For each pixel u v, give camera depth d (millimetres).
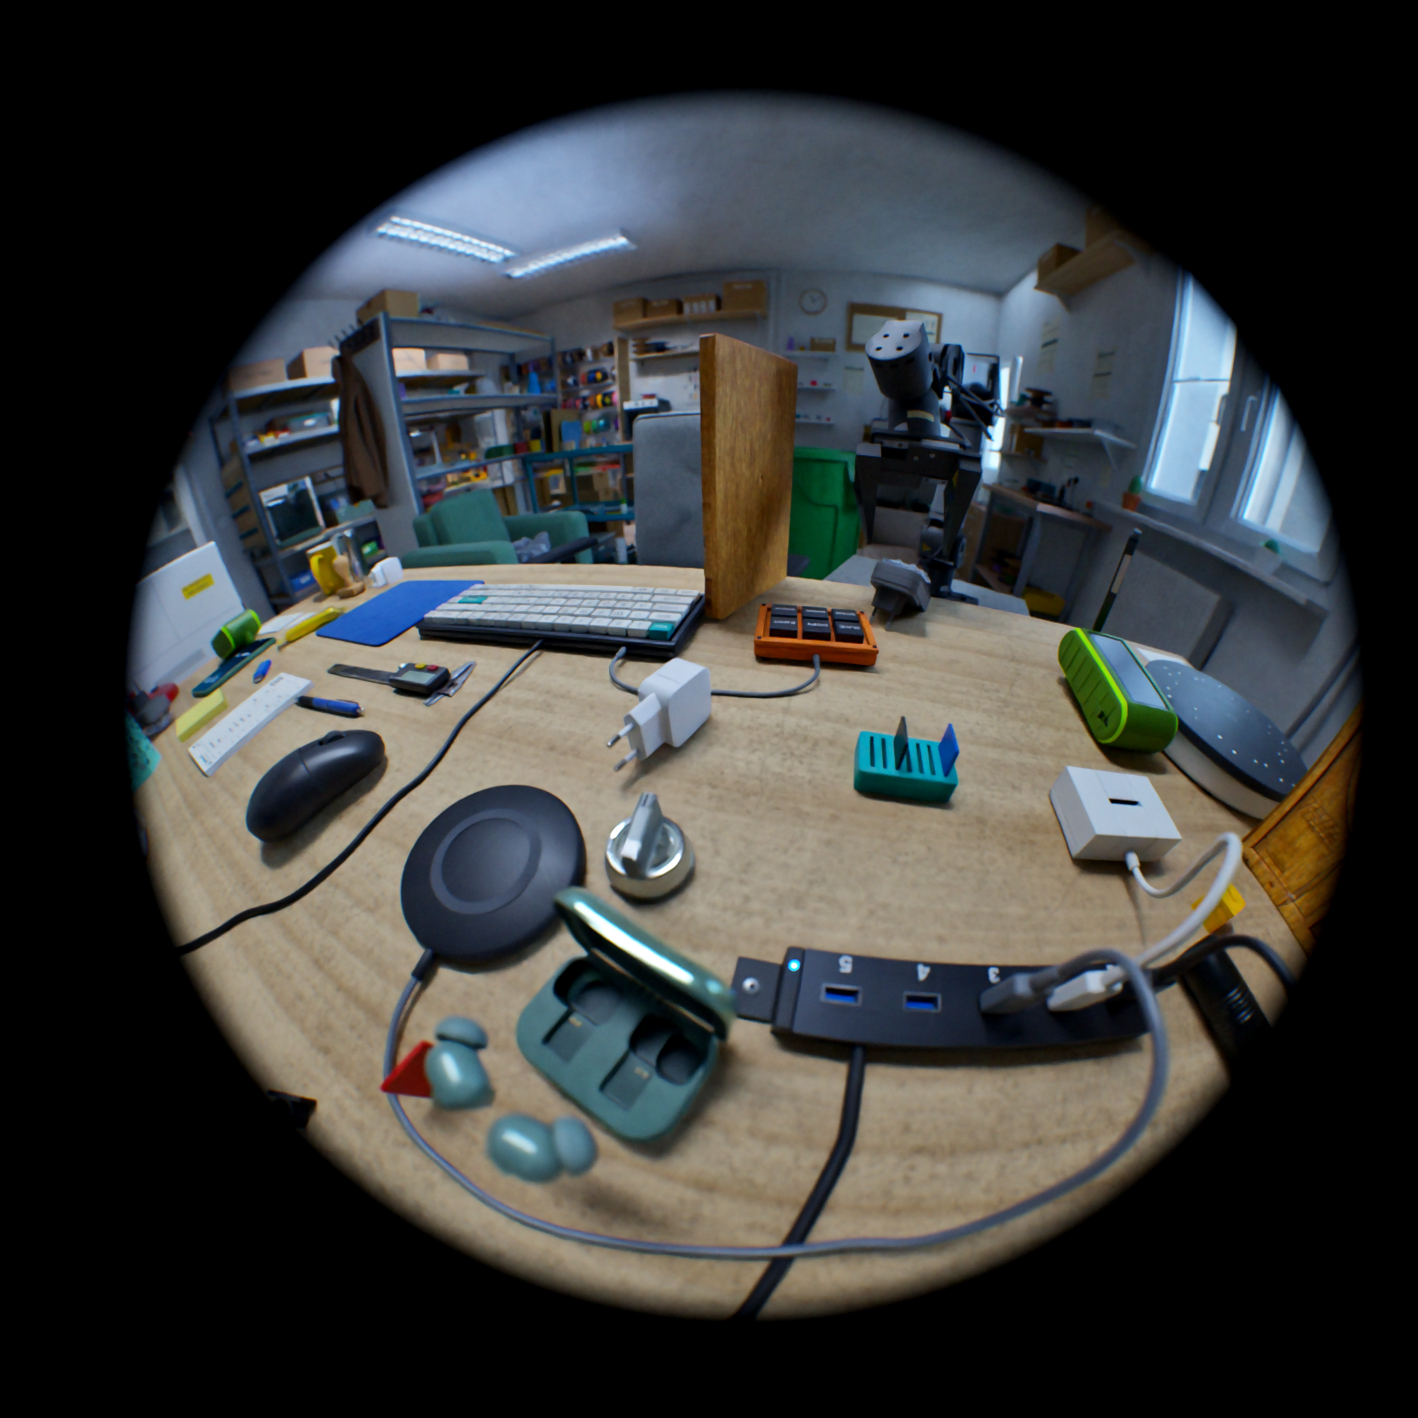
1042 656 345
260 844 142
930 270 2076
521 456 1960
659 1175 74
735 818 197
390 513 1423
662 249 2049
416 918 127
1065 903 147
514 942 128
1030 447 2006
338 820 169
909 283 2318
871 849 181
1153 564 1032
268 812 131
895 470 381
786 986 118
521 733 242
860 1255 51
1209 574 831
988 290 2148
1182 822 174
